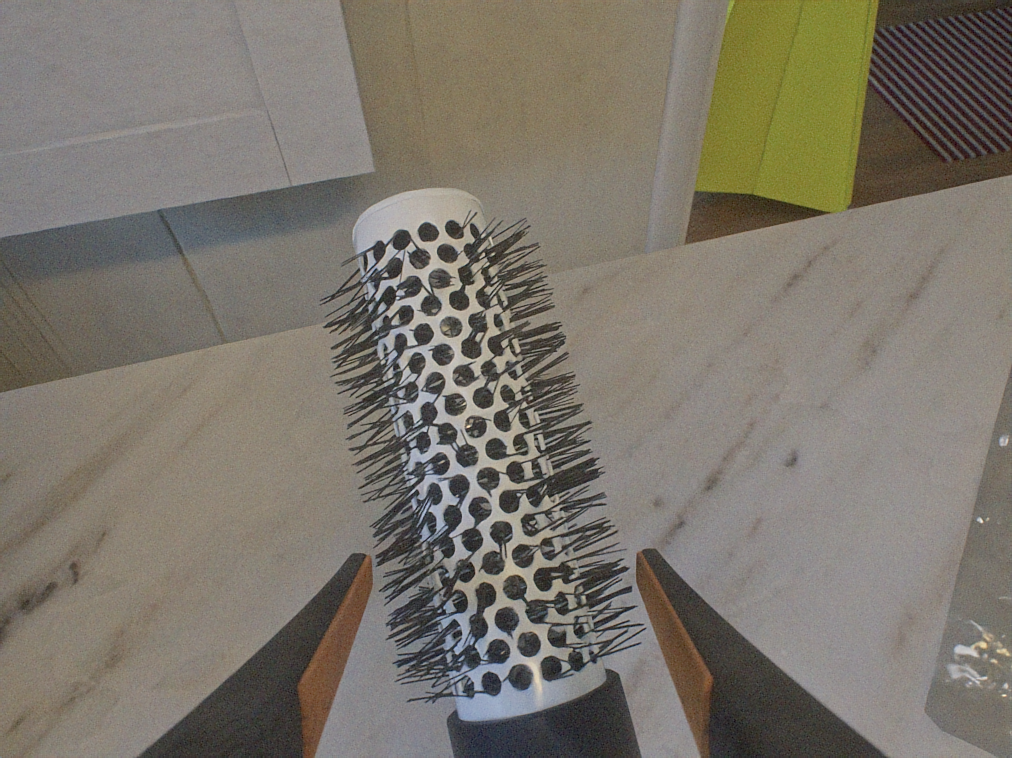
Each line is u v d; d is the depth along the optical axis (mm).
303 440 366
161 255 922
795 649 298
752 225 1686
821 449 352
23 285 909
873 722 281
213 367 396
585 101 895
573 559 157
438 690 294
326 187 903
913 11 2209
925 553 320
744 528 330
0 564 333
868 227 441
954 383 372
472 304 166
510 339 170
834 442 354
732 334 396
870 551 322
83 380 394
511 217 1003
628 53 861
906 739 277
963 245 429
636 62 872
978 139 1830
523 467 161
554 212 1013
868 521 330
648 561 159
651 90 904
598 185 996
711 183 1599
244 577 325
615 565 157
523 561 152
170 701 295
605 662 298
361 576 154
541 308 174
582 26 823
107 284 936
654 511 336
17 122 554
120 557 333
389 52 796
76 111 558
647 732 282
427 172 924
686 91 904
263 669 113
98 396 387
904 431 357
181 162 599
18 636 313
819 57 1347
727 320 402
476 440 158
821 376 378
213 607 317
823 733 94
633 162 980
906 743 277
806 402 369
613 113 917
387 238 169
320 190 904
